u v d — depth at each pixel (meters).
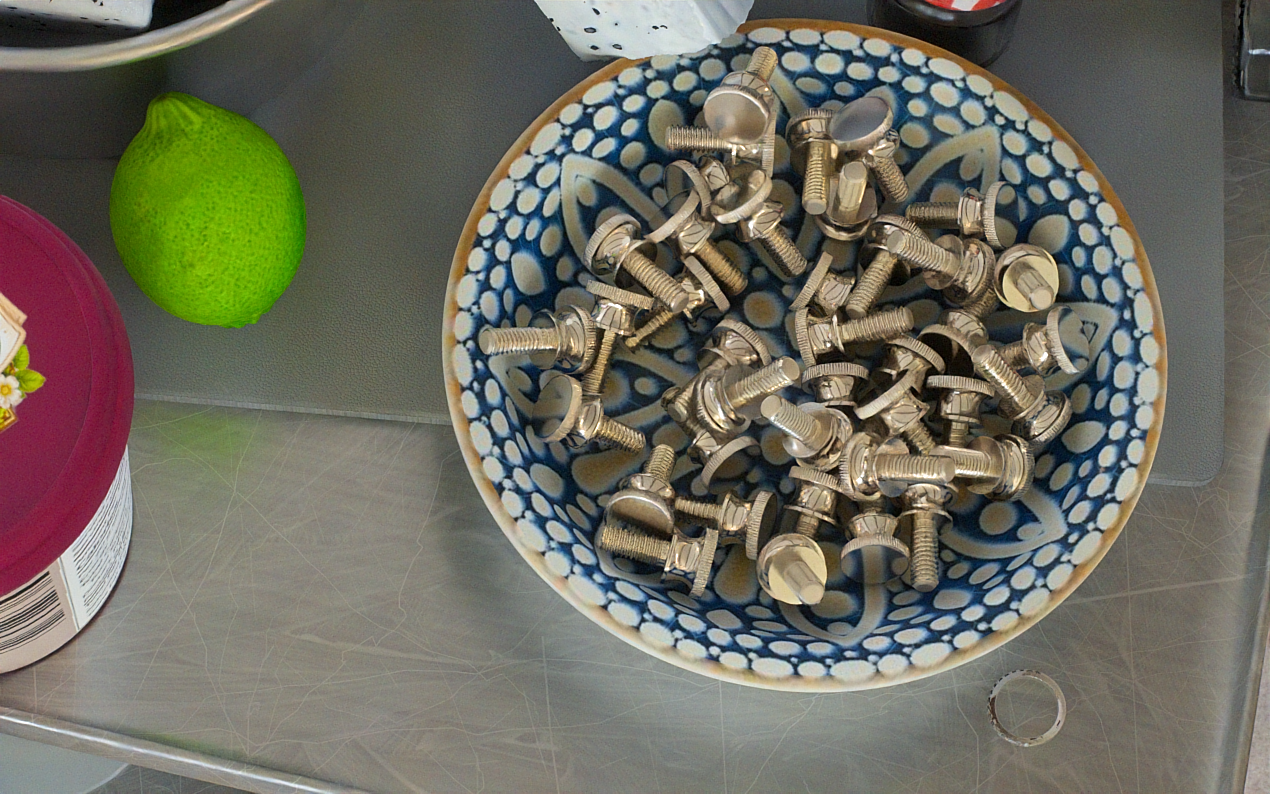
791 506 0.863
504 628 0.870
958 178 0.911
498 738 0.858
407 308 0.900
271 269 0.863
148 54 0.840
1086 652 0.876
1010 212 0.895
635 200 0.907
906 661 0.836
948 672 0.872
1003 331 0.900
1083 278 0.890
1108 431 0.867
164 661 0.861
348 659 0.864
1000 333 0.900
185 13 0.929
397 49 0.931
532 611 0.872
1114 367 0.875
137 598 0.868
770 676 0.833
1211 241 0.921
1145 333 0.875
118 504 0.819
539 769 0.855
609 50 0.900
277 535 0.877
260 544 0.876
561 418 0.857
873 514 0.860
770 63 0.895
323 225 0.908
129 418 0.776
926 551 0.858
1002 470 0.861
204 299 0.861
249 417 0.890
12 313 0.774
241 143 0.857
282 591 0.871
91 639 0.863
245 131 0.861
